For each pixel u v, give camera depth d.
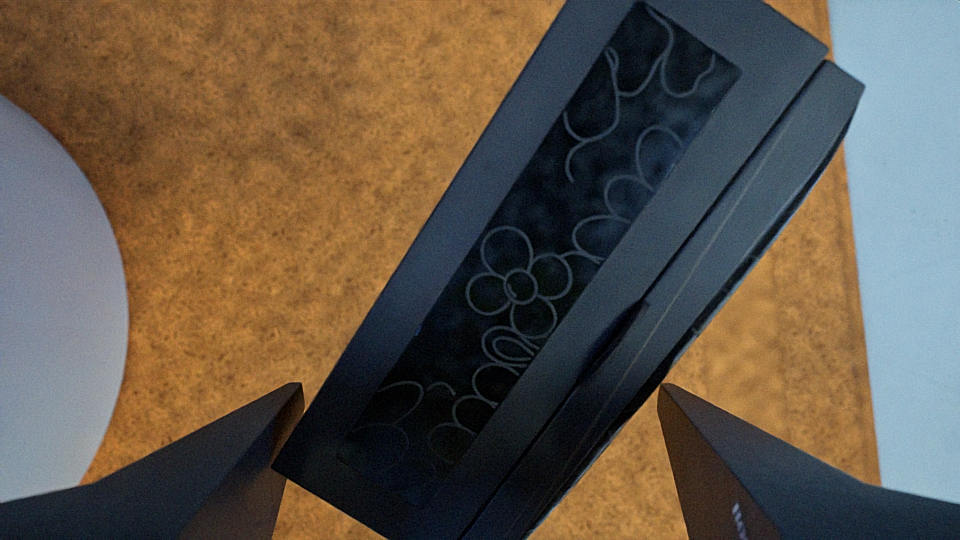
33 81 0.316
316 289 0.314
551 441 0.106
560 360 0.103
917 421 0.333
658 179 0.095
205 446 0.102
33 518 0.082
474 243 0.099
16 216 0.223
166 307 0.308
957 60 0.360
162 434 0.301
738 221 0.095
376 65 0.331
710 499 0.103
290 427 0.124
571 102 0.093
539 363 0.103
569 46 0.091
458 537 0.112
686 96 0.091
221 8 0.328
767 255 0.334
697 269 0.097
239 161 0.319
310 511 0.302
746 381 0.325
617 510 0.312
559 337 0.102
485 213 0.098
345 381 0.106
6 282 0.210
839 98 0.090
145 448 0.300
